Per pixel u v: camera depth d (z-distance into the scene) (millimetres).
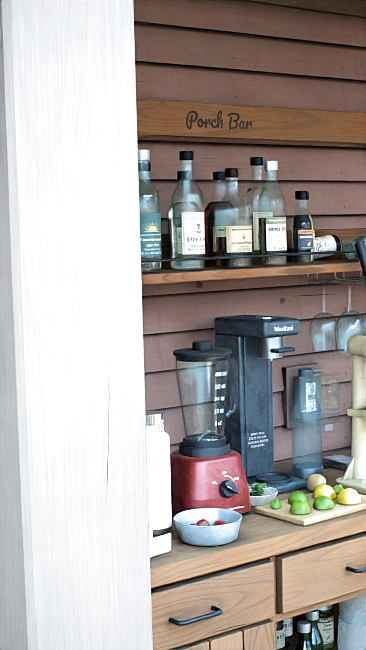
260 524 2500
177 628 2249
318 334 3270
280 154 3145
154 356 2911
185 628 2262
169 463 2443
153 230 2540
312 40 3182
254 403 2873
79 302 1009
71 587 1021
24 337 976
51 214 986
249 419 2866
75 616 1025
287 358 3208
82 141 1001
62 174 991
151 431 2422
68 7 984
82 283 1010
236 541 2370
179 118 2806
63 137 989
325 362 3297
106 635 1047
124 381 1044
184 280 2547
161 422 2415
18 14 955
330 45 3246
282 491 2782
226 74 3013
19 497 993
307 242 2856
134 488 1058
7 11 951
